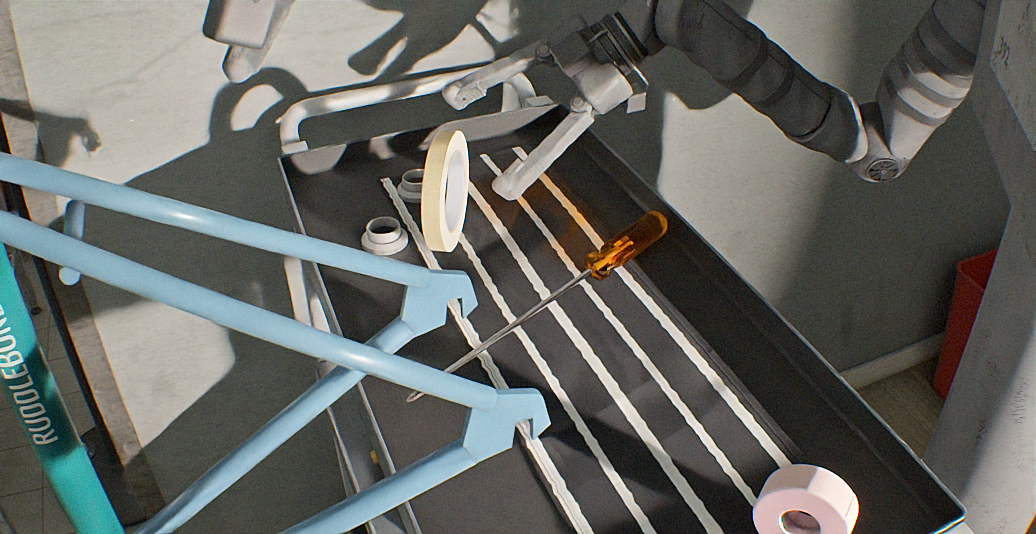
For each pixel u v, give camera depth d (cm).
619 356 75.1
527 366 74.1
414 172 97.7
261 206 115.0
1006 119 64.1
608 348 75.9
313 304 112.2
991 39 69.9
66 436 79.6
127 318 115.2
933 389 194.2
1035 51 56.8
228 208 113.2
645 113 131.6
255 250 118.1
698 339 76.8
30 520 159.5
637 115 131.2
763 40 91.6
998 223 187.4
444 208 82.6
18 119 94.2
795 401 70.3
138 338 117.6
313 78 108.5
